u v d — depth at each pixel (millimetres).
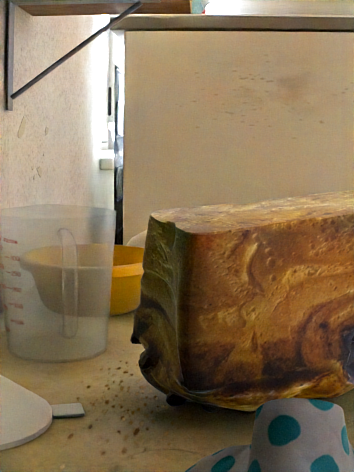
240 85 1119
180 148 1131
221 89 1122
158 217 416
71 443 362
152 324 426
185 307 364
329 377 393
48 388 450
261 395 377
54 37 897
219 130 1125
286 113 1115
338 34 1103
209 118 1125
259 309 378
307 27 1105
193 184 1131
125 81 1135
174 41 1125
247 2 1198
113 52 2363
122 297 642
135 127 1136
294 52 1110
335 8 1179
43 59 839
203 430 382
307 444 206
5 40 675
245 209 430
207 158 1128
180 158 1132
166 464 338
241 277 373
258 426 220
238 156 1124
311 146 1114
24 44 748
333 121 1109
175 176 1133
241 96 1120
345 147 1109
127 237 1143
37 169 815
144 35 1129
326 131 1111
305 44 1108
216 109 1124
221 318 368
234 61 1119
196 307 363
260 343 377
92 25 1196
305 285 390
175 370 377
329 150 1111
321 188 1115
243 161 1123
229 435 375
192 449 356
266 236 380
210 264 364
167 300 409
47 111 866
